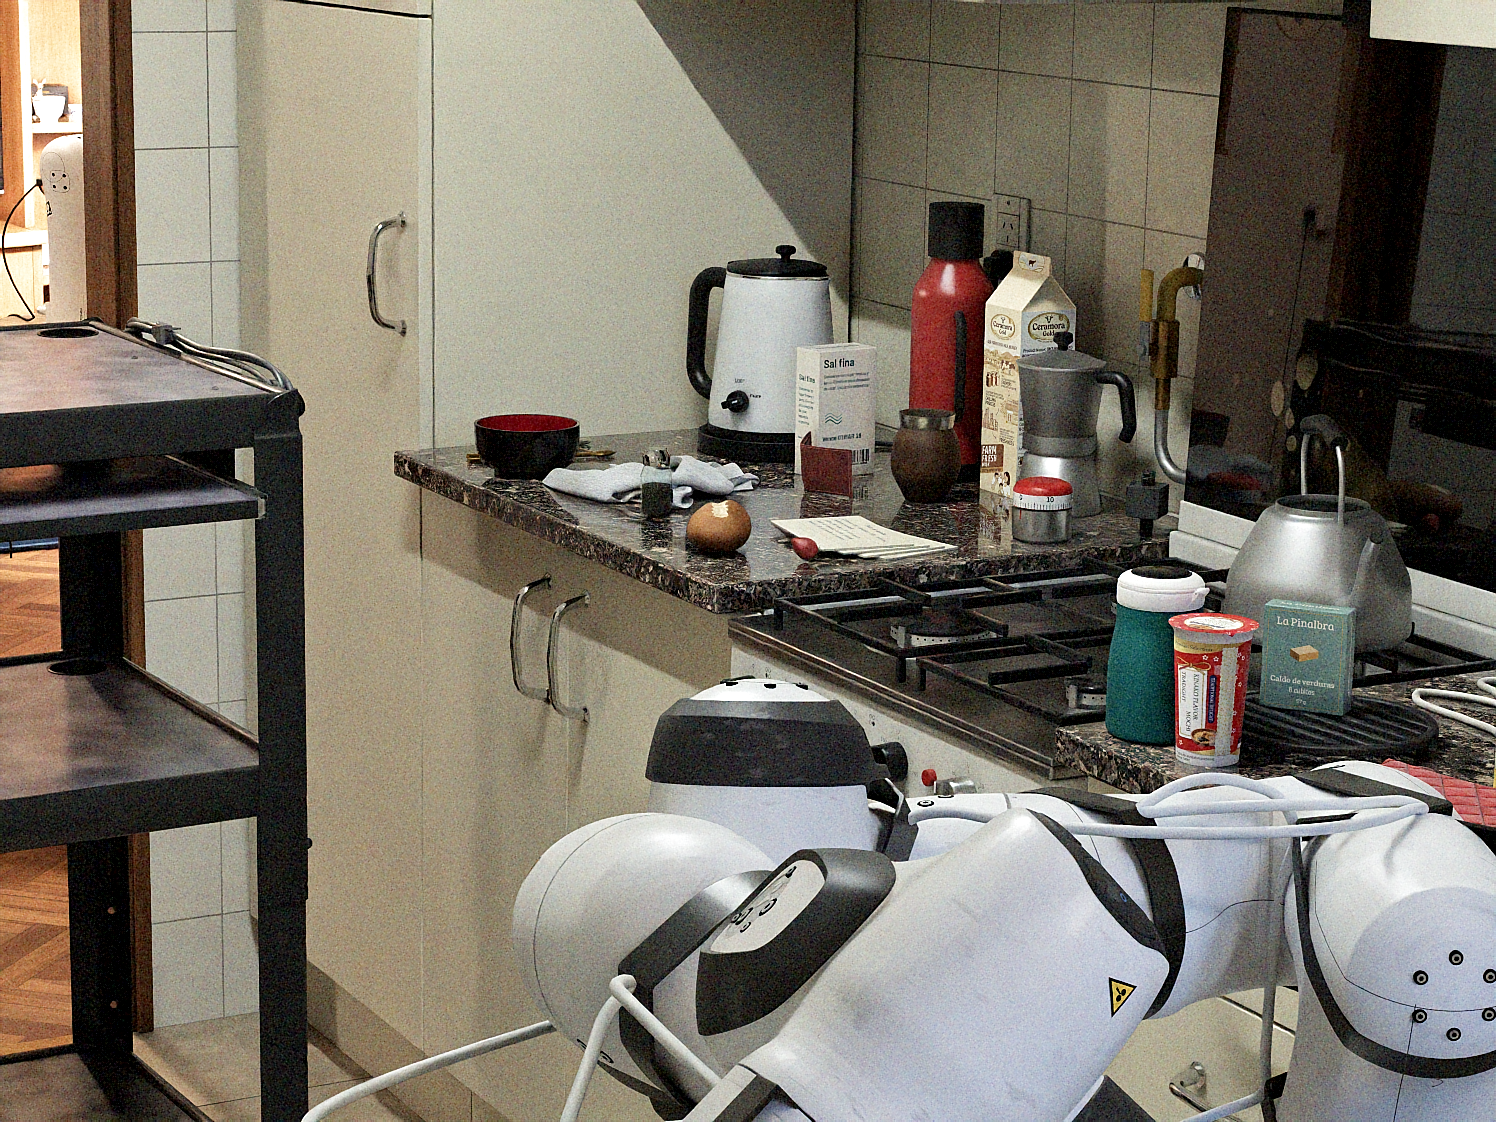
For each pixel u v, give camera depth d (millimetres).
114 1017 3958
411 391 3914
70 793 3268
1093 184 3677
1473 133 3125
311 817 4330
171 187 4344
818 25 4054
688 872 1339
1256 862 1647
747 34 4010
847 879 1107
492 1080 3880
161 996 4558
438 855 3964
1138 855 1586
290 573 3341
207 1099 4310
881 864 1125
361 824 4176
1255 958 1659
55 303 5343
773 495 3657
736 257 4062
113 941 3937
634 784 3480
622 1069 1366
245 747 3469
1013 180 3816
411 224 3870
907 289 4041
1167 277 3501
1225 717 2581
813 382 3738
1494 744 2676
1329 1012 1563
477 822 3853
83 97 4378
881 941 1060
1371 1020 1534
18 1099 3772
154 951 4540
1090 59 3661
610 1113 3602
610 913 1337
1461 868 1546
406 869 4057
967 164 3899
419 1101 4260
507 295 3923
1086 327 3713
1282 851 1647
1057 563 3396
